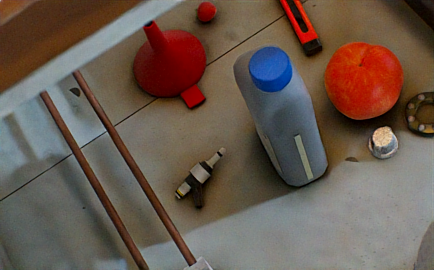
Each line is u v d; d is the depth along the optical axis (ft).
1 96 1.297
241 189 3.009
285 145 2.645
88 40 1.306
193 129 3.161
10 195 3.220
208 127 3.150
